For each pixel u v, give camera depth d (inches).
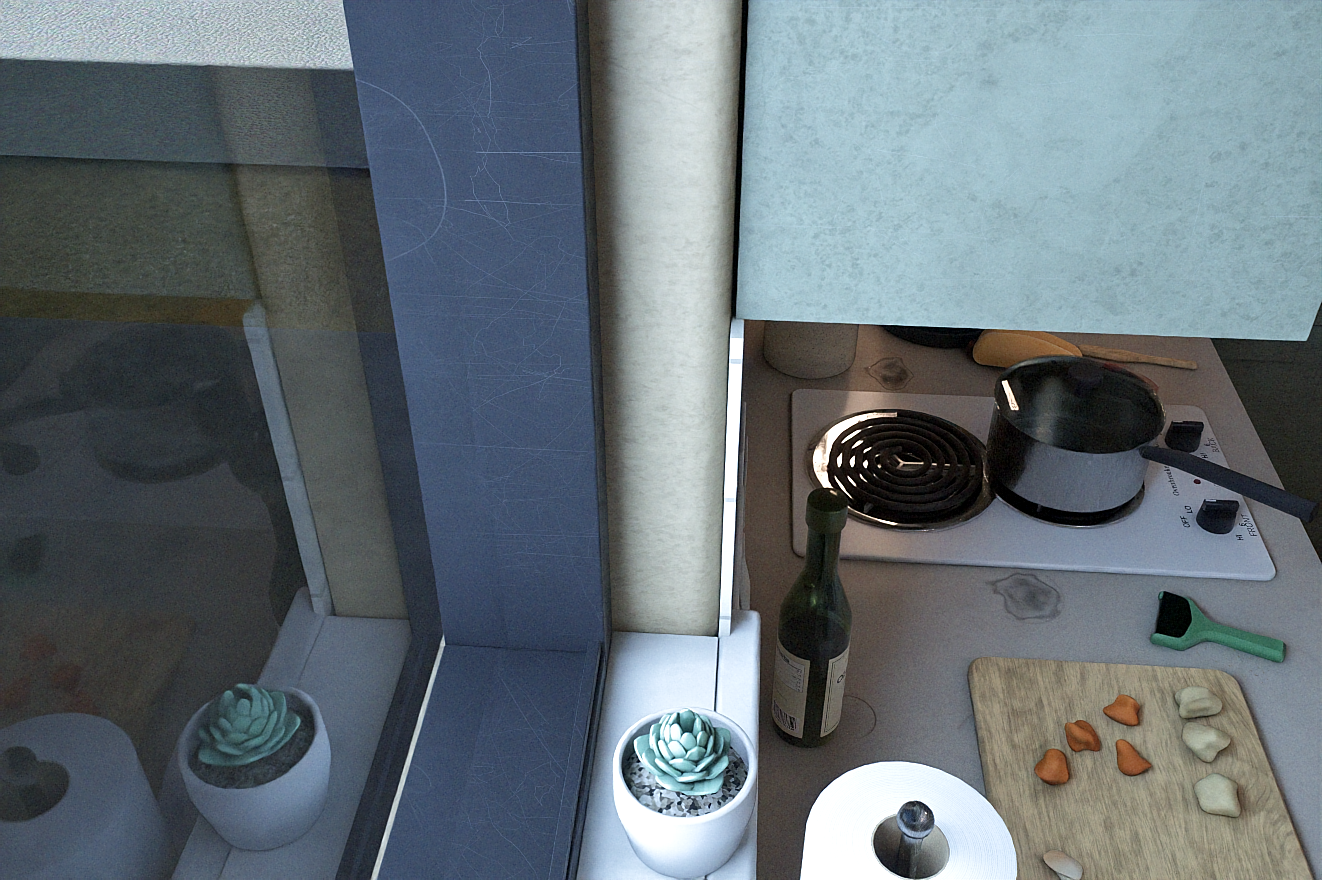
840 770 43.24
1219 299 27.80
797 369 61.64
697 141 25.54
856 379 61.93
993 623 48.78
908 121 25.79
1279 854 40.03
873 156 26.32
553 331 26.77
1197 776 42.41
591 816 29.79
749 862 28.83
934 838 28.21
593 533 30.30
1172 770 42.60
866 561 51.55
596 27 24.24
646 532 32.28
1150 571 50.74
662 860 27.76
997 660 46.53
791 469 56.32
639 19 24.09
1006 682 45.68
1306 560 51.63
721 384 29.63
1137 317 28.23
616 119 25.38
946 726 44.76
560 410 28.07
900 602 49.68
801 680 41.73
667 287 27.72
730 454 30.49
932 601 49.72
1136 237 27.02
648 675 33.28
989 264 27.68
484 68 23.28
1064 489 51.80
